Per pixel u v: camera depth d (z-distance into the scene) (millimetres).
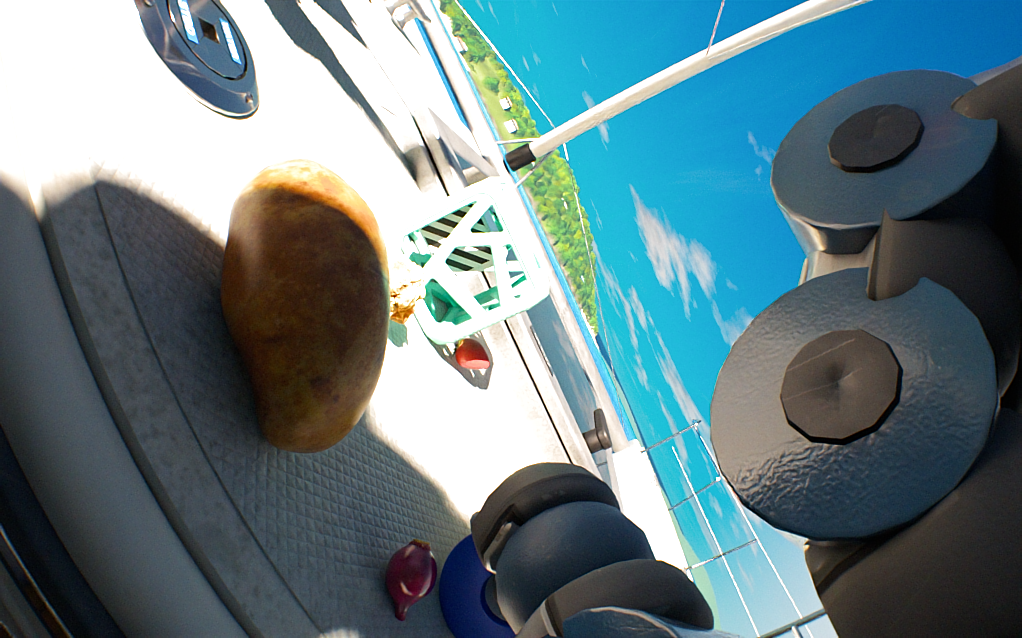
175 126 146
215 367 131
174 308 122
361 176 325
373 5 636
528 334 498
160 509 95
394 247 305
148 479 96
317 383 127
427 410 277
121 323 102
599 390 4332
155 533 88
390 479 204
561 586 54
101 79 112
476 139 4045
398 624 157
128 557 79
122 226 110
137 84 130
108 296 100
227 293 131
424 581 160
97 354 92
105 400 94
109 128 112
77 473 76
